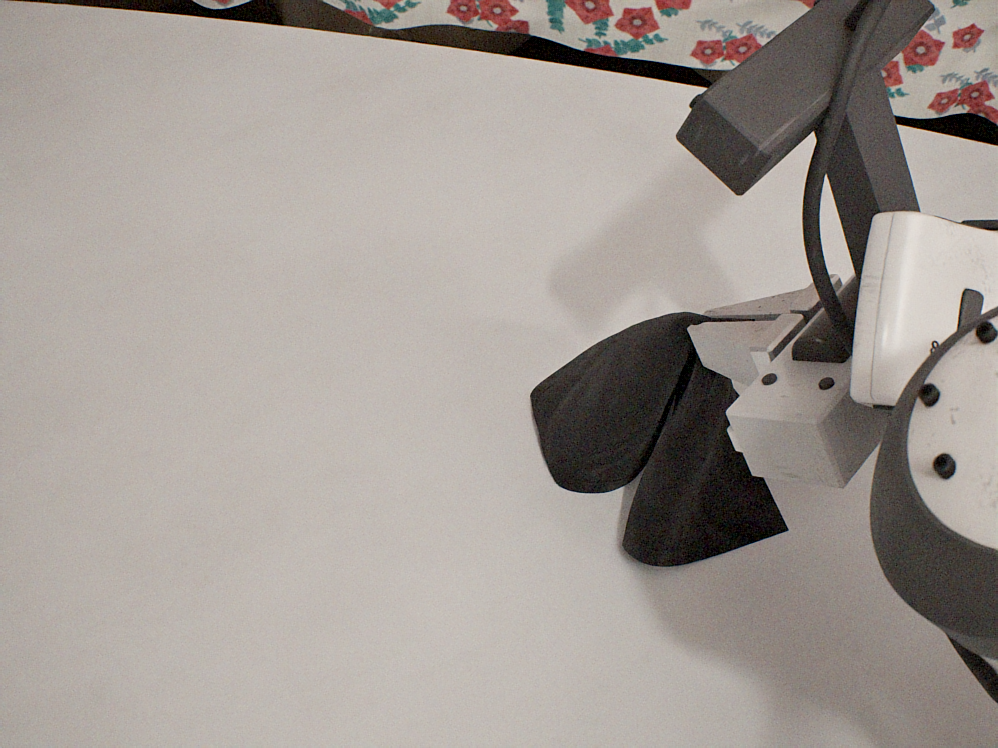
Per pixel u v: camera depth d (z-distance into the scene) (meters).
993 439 0.268
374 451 0.633
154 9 1.112
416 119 0.762
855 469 0.441
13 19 0.797
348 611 0.585
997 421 0.270
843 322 0.422
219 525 0.604
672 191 0.743
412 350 0.668
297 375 0.654
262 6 1.121
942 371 0.291
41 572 0.582
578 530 0.616
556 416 0.624
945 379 0.288
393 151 0.746
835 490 0.638
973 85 0.782
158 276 0.684
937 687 0.580
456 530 0.612
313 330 0.671
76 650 0.563
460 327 0.678
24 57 0.776
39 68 0.771
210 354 0.658
